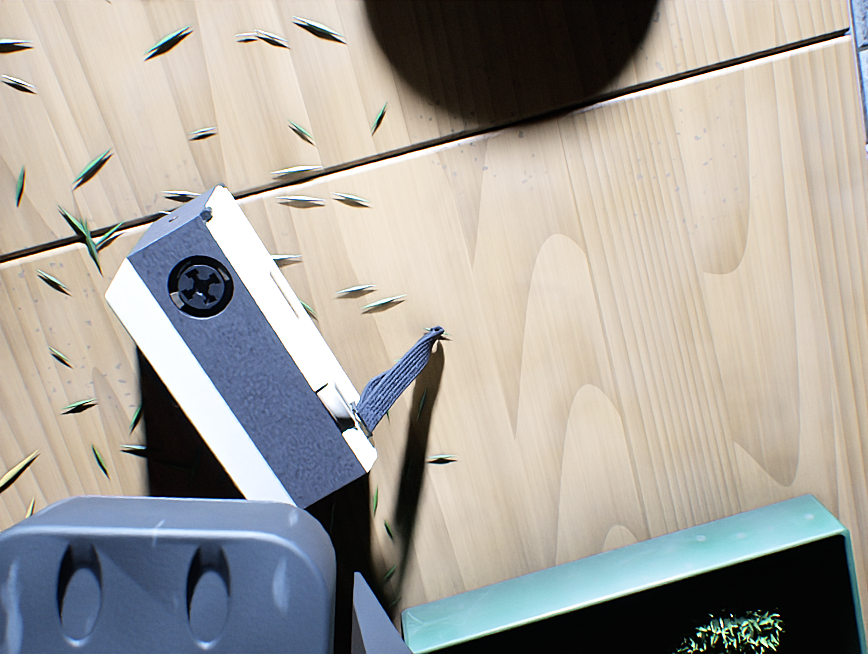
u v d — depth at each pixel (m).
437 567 0.470
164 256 0.358
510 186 0.426
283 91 0.405
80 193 0.407
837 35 0.426
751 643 0.475
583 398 0.456
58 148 0.402
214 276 0.365
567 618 0.471
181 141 0.406
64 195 0.407
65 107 0.398
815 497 0.479
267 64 0.402
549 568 0.475
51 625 0.136
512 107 0.417
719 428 0.467
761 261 0.447
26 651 0.136
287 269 0.425
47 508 0.151
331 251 0.425
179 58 0.398
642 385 0.457
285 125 0.409
